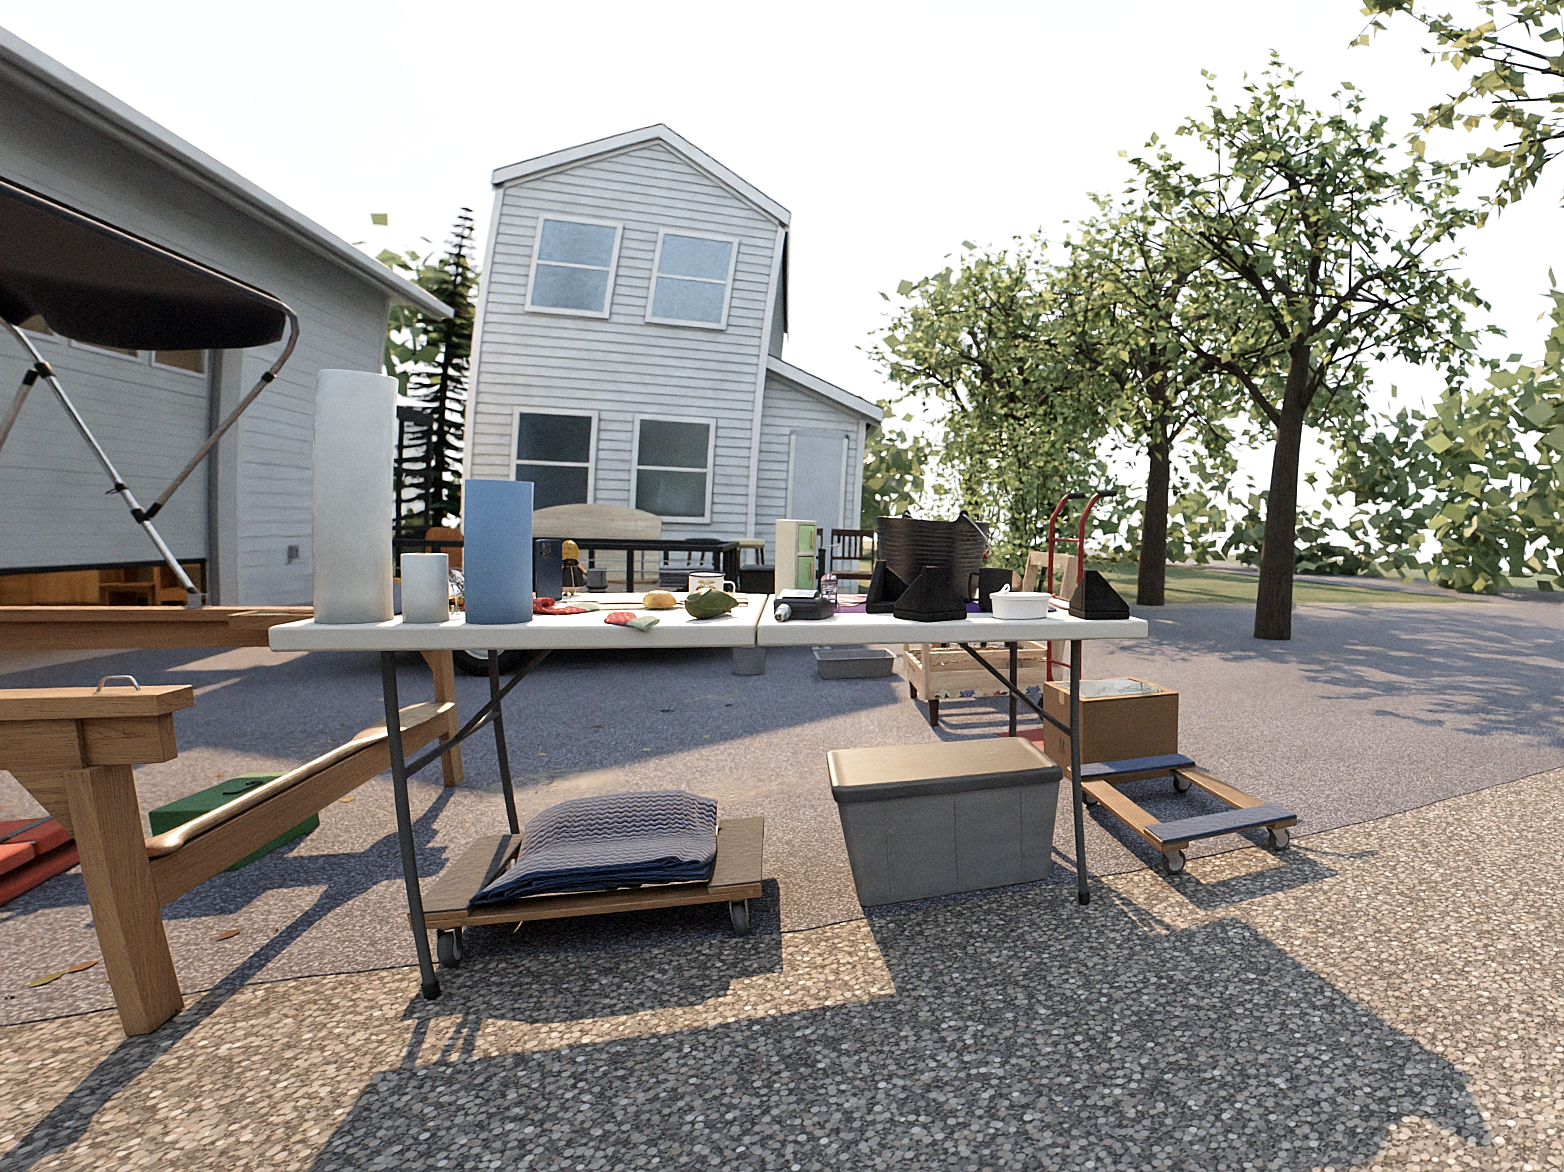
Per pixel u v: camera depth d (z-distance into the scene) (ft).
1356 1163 3.318
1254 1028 4.471
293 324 3.921
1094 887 6.279
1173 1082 3.844
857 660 13.642
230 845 2.397
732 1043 3.324
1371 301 22.173
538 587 4.036
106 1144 1.226
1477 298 20.618
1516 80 10.187
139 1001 1.682
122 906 1.683
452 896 3.171
